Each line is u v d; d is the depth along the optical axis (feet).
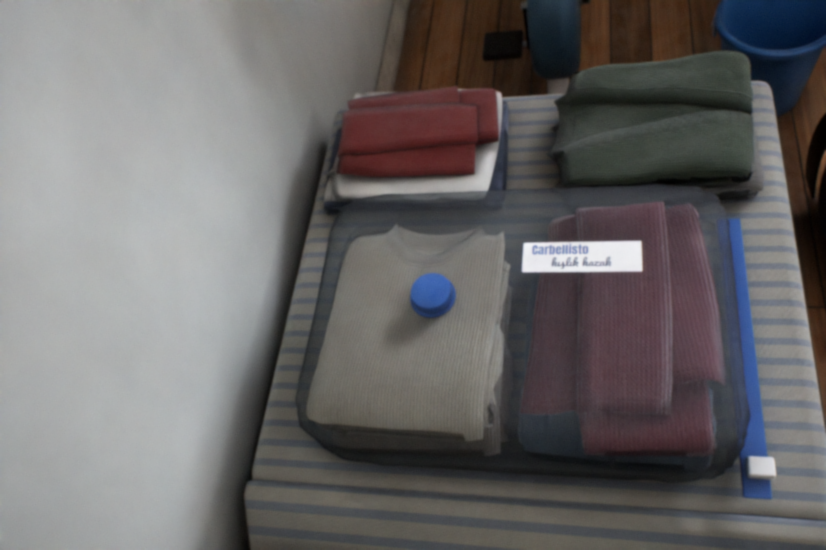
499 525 3.252
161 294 3.172
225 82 3.718
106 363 2.822
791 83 5.179
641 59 6.110
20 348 2.411
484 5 6.884
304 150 4.679
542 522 3.198
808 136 5.372
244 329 3.891
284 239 4.380
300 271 4.178
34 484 2.465
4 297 2.349
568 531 3.177
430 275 3.226
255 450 4.002
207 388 3.529
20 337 2.411
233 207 3.787
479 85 6.369
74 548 2.646
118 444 2.887
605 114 3.926
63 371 2.600
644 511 3.118
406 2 7.012
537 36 5.049
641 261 3.099
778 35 5.533
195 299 3.433
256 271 4.029
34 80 2.479
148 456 3.074
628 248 3.144
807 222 5.024
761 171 3.672
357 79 5.681
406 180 4.083
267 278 4.158
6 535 2.349
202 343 3.489
